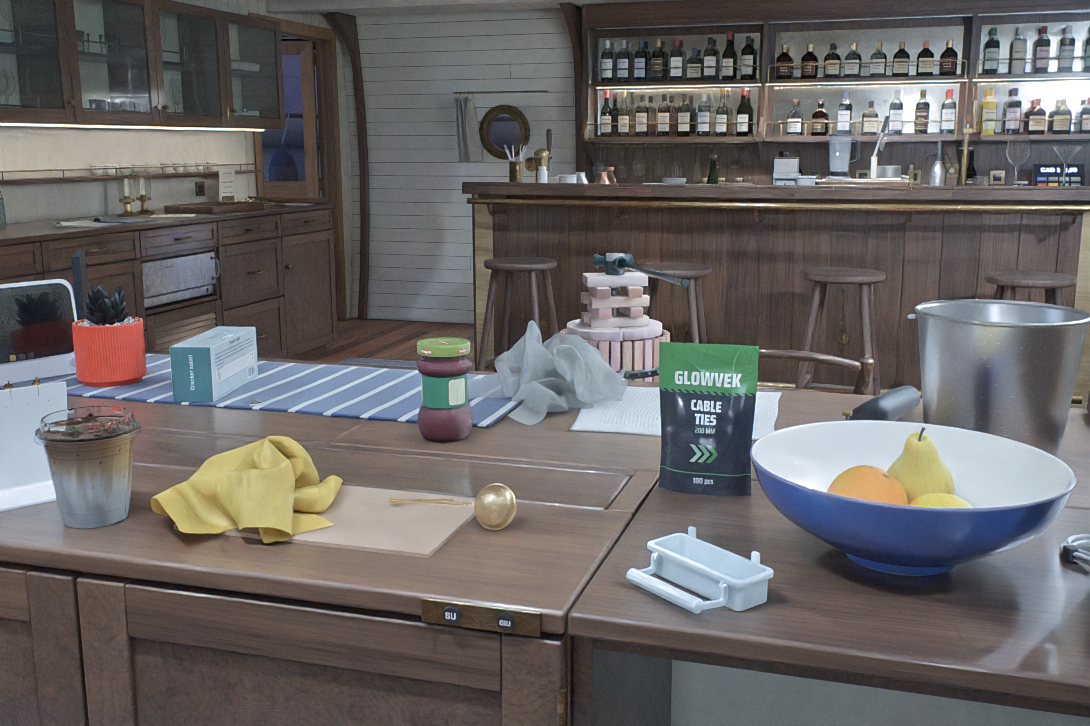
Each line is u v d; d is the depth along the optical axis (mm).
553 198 5128
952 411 1284
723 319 4953
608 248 5082
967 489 1102
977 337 1239
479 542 1080
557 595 953
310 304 6388
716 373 1210
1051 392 1245
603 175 5351
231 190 6264
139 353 1787
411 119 7783
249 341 1797
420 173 7855
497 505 1098
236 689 1044
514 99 7520
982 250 4628
